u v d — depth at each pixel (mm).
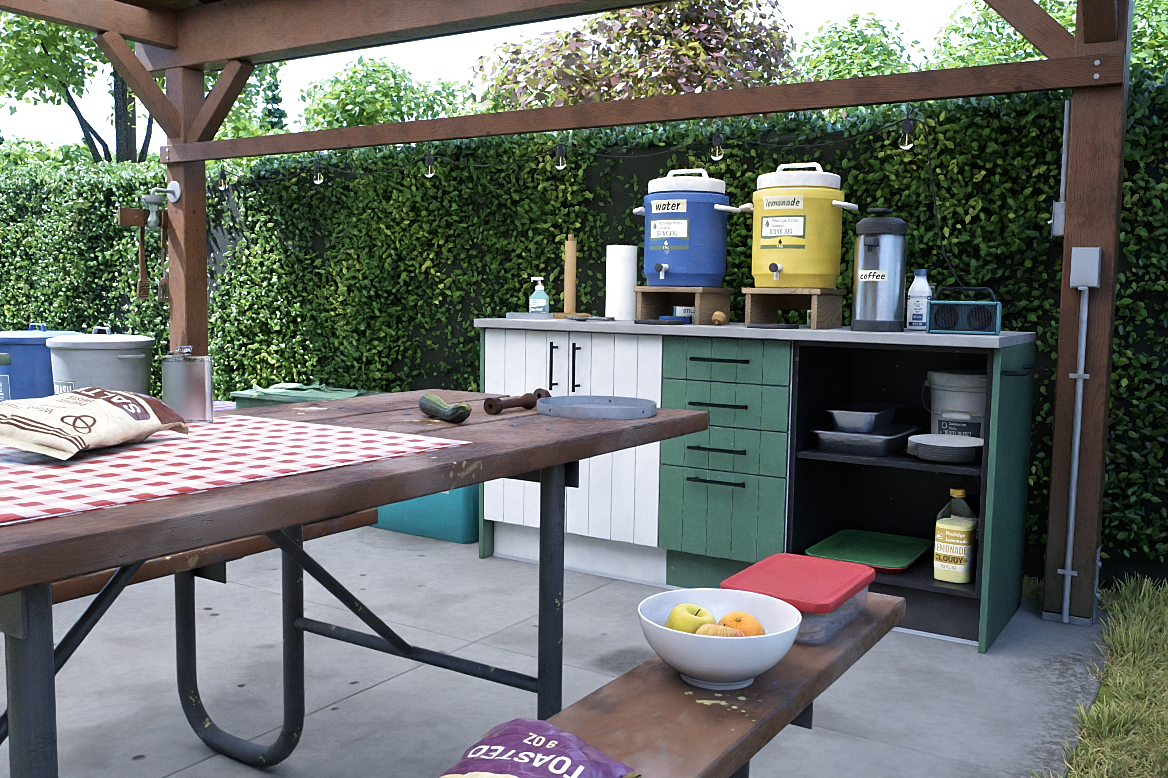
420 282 5133
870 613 1787
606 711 1349
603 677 2689
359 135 4587
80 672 2655
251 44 4975
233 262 5839
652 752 1230
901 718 2456
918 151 3771
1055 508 3192
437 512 4136
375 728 2351
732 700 1393
